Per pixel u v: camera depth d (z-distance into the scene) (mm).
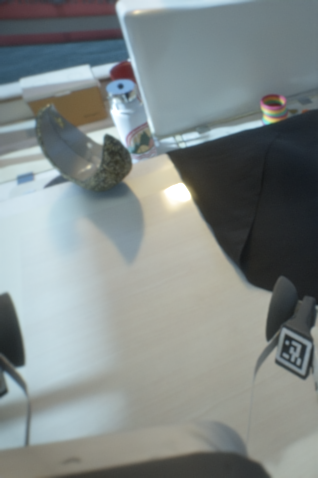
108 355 376
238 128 1107
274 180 543
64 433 328
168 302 417
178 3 870
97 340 386
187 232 488
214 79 1029
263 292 427
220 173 565
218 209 509
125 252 465
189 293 426
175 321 402
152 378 361
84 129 1850
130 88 765
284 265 452
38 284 432
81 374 363
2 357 159
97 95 1810
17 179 943
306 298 211
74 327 396
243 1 920
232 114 1142
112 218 504
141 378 360
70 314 406
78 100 1778
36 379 359
